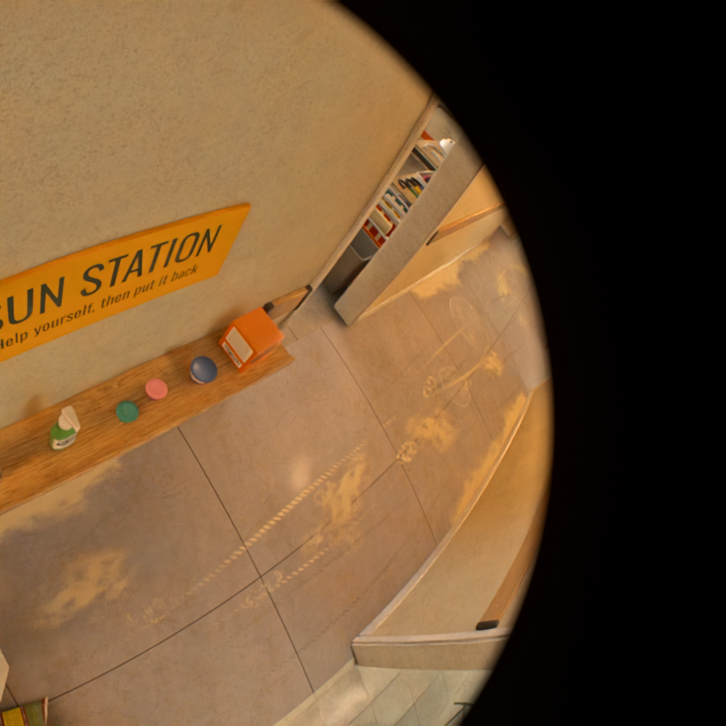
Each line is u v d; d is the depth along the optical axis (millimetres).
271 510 2041
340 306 2419
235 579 1931
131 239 685
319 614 1848
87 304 808
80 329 909
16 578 1949
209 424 2194
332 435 2174
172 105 462
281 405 2233
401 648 1384
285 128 563
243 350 1180
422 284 2622
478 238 2639
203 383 1209
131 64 385
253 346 1136
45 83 379
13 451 1162
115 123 464
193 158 572
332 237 1055
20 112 404
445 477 2073
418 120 620
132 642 1845
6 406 1078
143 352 1179
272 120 537
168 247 749
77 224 616
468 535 1686
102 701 1752
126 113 454
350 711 1638
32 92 384
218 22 344
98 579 1945
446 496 2029
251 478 2098
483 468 2083
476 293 2667
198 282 954
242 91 464
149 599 1911
